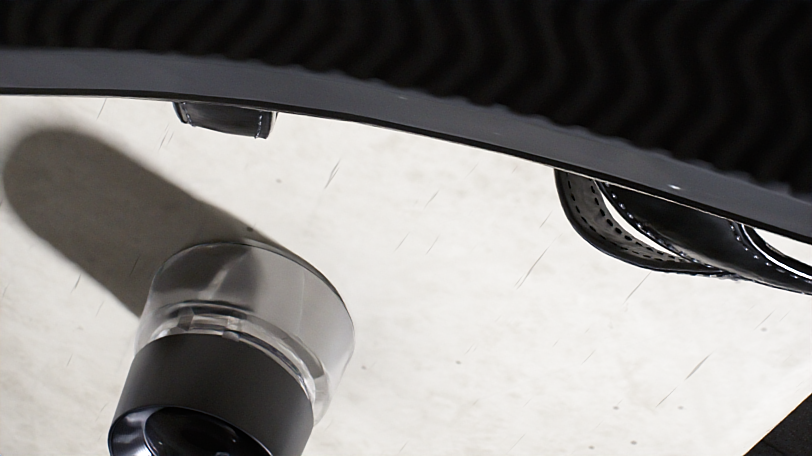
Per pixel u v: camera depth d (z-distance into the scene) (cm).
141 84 20.0
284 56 18.4
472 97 18.1
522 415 35.5
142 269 34.9
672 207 21.0
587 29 18.2
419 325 34.3
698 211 20.9
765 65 17.9
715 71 17.9
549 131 18.1
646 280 32.2
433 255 32.9
